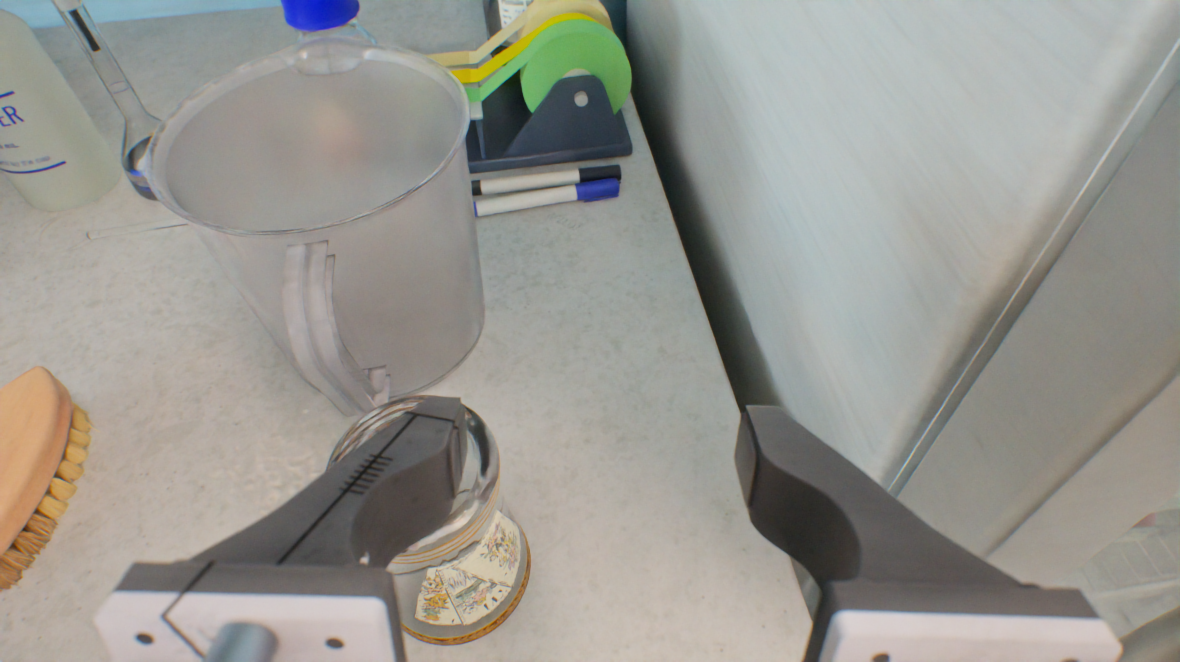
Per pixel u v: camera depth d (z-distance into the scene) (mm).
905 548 136
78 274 525
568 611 362
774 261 429
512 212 556
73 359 474
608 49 539
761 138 422
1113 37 175
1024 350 220
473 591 323
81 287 516
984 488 250
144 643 110
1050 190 207
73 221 563
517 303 496
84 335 487
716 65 490
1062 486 219
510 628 357
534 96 559
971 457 255
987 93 221
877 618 110
